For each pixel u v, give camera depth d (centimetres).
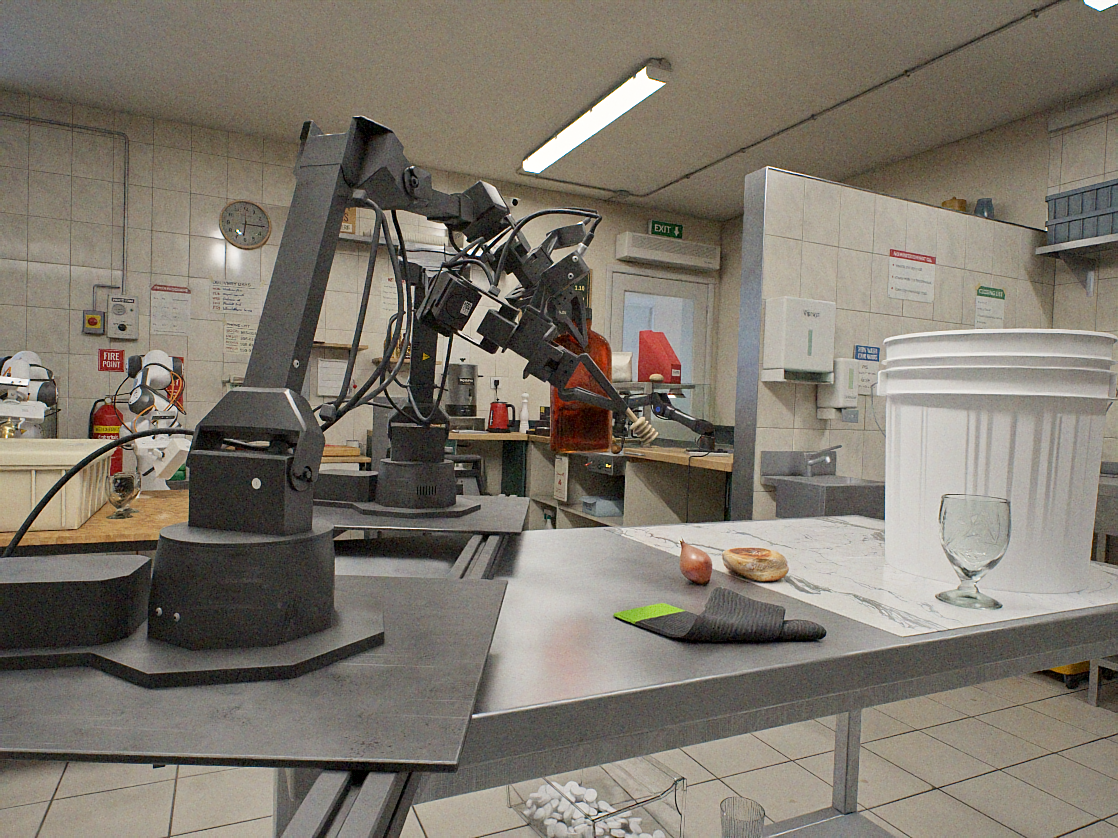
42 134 397.7
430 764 36.4
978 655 77.8
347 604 60.5
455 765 36.4
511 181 515.9
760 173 279.5
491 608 63.9
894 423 108.7
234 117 415.0
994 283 339.6
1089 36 295.1
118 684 44.5
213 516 53.9
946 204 397.7
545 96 371.5
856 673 69.7
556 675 60.8
